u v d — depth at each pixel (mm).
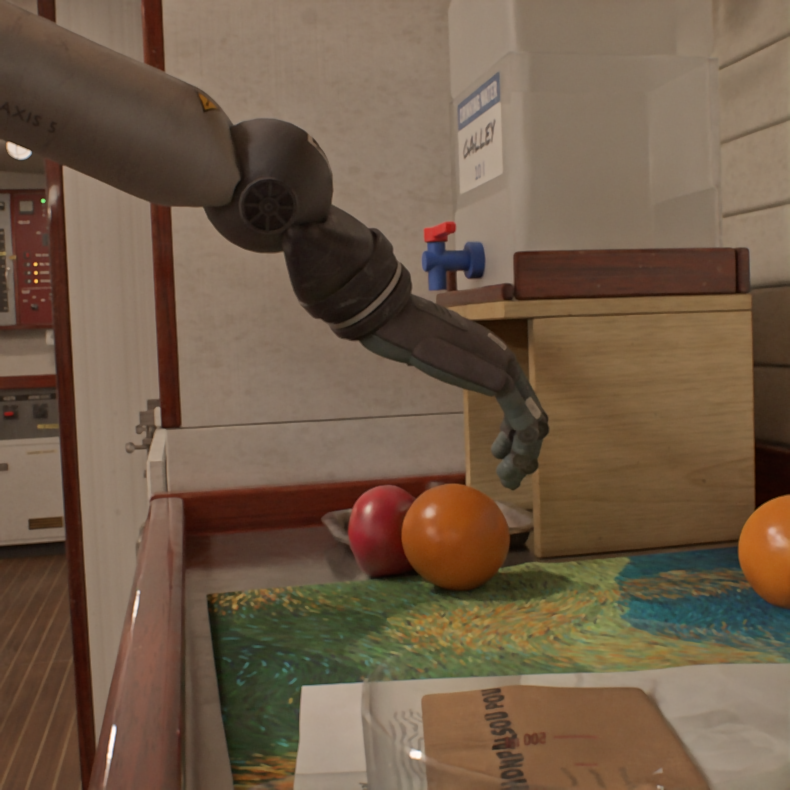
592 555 808
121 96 504
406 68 1005
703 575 728
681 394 821
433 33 1009
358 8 991
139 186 527
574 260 795
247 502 965
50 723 2787
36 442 4885
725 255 824
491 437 997
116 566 1898
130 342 1883
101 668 1901
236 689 529
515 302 787
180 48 956
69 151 512
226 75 967
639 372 812
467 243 883
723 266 824
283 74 978
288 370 994
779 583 612
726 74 974
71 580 1881
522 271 786
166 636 500
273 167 529
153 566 653
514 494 1006
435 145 1015
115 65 509
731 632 594
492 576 706
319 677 544
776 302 912
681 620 622
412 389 1022
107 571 1894
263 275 984
